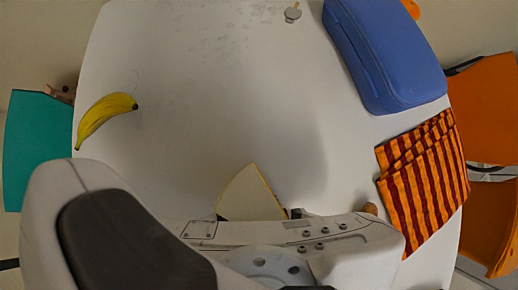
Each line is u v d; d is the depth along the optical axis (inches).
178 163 8.46
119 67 9.24
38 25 7.67
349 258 2.47
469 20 12.33
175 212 8.26
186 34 9.16
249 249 2.89
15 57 8.42
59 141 14.32
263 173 8.26
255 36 8.92
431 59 5.46
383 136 8.15
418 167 7.32
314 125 8.35
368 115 8.28
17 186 8.09
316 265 2.78
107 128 8.87
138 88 8.98
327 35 8.78
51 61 13.59
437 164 7.25
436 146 7.34
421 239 6.70
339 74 8.54
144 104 8.85
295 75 8.61
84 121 7.55
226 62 8.83
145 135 8.68
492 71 8.73
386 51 5.56
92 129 8.13
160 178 8.44
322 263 2.68
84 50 15.60
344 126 8.29
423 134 7.74
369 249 2.56
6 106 14.08
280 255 2.78
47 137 12.50
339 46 8.19
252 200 6.15
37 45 9.73
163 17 9.45
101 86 9.21
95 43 9.74
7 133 7.25
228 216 6.13
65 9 8.45
